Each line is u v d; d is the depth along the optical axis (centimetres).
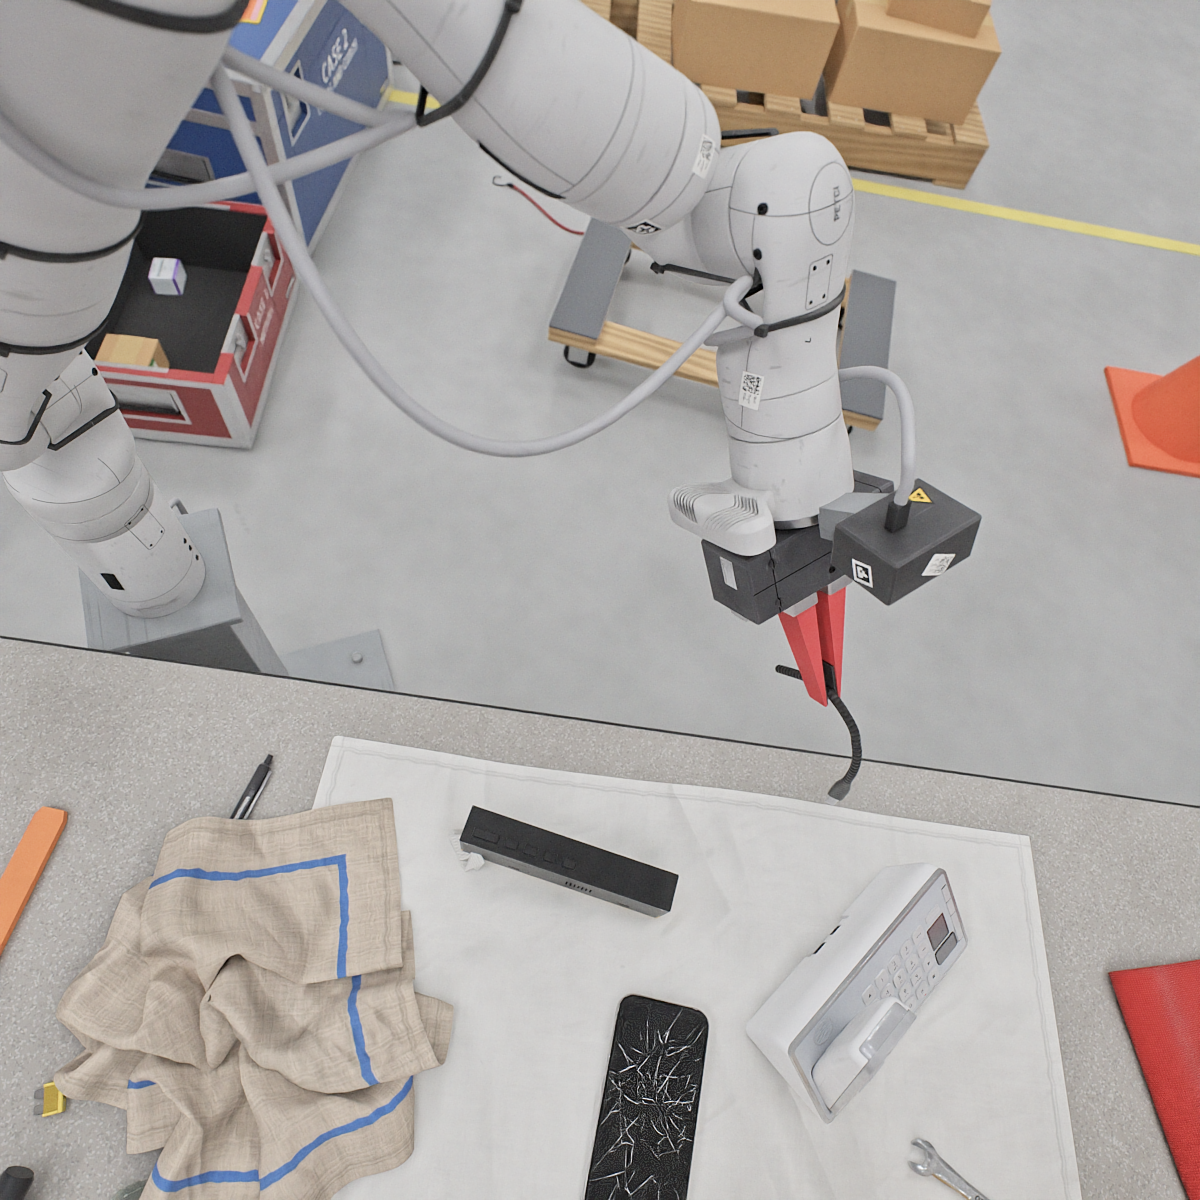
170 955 55.4
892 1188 56.5
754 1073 58.7
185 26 22.3
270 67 29.4
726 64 216.8
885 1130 58.1
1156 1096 60.9
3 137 24.5
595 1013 59.1
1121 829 71.3
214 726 65.1
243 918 56.0
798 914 64.2
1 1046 53.6
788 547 49.8
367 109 32.1
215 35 23.5
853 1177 56.5
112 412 58.5
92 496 61.1
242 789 63.2
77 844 59.8
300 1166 49.8
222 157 165.9
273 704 66.6
